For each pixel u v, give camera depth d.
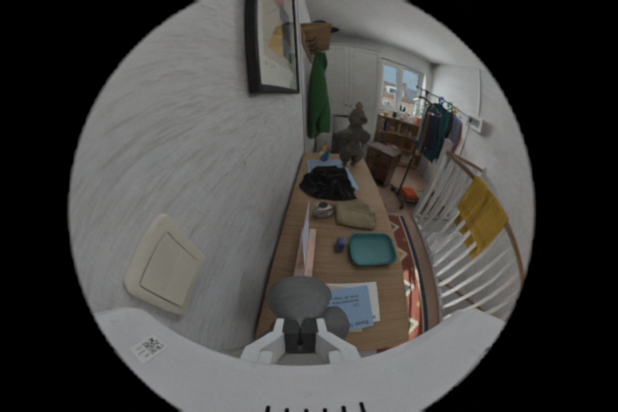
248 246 0.270
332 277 0.349
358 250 0.395
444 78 0.740
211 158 0.148
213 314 0.144
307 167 0.758
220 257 0.179
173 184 0.098
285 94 0.397
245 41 0.109
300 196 0.586
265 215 0.357
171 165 0.091
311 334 0.060
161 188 0.084
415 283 0.921
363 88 1.410
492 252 0.487
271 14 0.098
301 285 0.162
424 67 0.952
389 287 0.306
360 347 0.208
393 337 0.206
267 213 0.370
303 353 0.261
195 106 0.098
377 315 0.257
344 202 0.535
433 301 0.745
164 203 0.089
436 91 1.126
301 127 0.794
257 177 0.292
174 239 0.097
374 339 0.215
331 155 0.867
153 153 0.068
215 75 0.103
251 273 0.282
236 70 0.135
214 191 0.163
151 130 0.058
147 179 0.067
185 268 0.102
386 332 0.221
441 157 0.885
